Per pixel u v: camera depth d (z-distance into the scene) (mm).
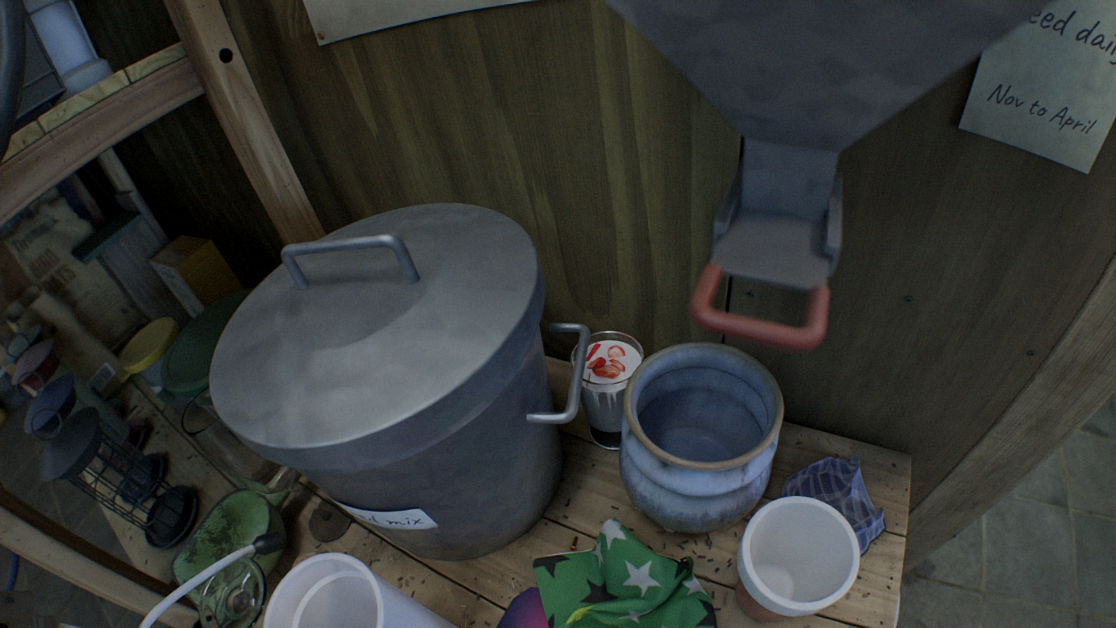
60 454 356
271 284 356
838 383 425
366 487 289
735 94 163
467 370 256
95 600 1202
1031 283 257
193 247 708
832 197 200
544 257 498
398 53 382
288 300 319
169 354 571
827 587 279
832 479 398
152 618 217
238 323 327
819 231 194
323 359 268
